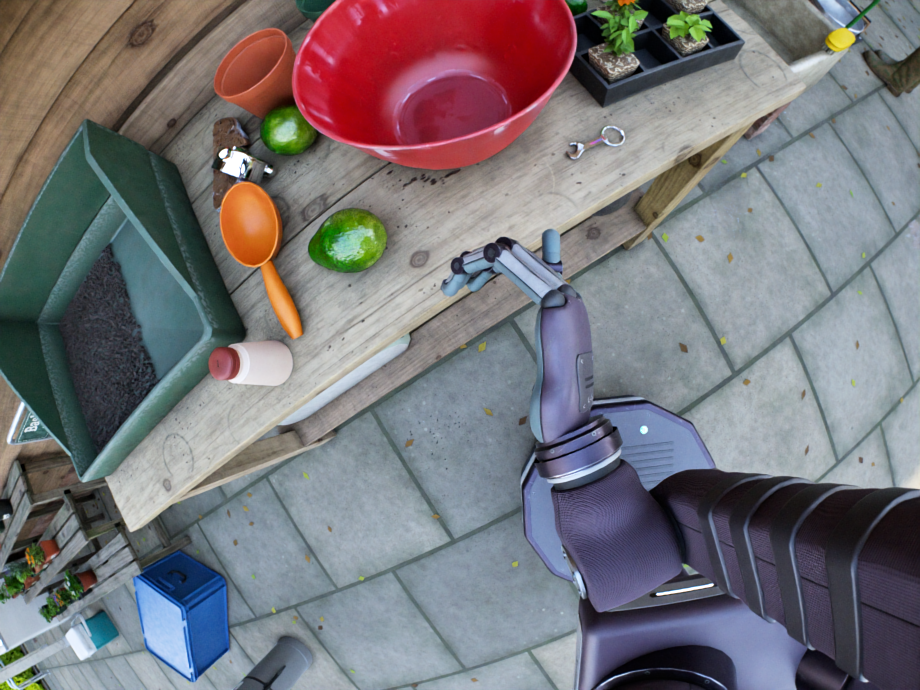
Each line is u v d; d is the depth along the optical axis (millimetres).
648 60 345
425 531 1381
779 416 1045
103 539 1957
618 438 239
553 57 294
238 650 1694
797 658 235
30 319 546
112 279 555
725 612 262
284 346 478
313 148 464
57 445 1214
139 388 542
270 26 434
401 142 425
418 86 416
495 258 257
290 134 402
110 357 564
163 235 417
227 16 402
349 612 1488
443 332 1084
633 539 216
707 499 179
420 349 1103
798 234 977
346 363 466
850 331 938
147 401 466
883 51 621
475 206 418
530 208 404
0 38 178
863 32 669
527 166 400
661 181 721
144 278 539
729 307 1079
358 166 449
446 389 1334
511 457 1293
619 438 240
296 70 303
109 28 295
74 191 418
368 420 1409
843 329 947
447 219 427
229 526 1617
